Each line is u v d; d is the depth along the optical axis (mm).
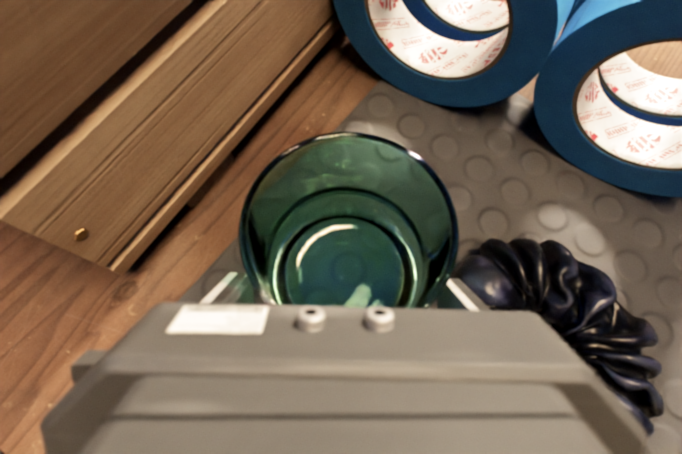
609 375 176
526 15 182
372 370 74
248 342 80
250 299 155
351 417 64
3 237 231
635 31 169
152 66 151
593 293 189
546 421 65
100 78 134
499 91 226
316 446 59
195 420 63
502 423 64
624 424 77
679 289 224
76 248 167
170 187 200
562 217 238
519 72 209
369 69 277
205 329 84
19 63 110
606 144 229
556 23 177
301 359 75
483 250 211
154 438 59
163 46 152
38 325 215
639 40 171
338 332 85
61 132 138
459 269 201
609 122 233
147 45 152
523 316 94
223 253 226
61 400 77
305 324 85
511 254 194
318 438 60
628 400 172
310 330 85
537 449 59
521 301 192
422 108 262
